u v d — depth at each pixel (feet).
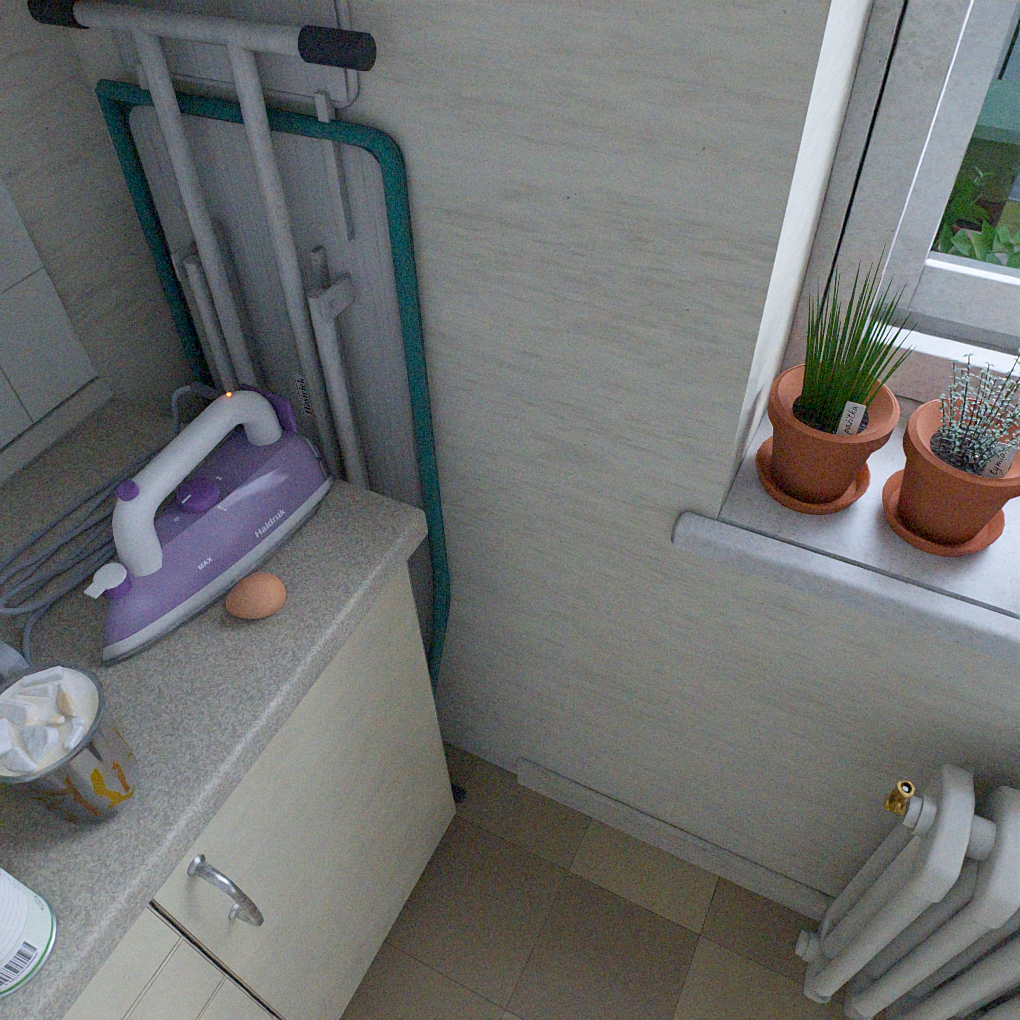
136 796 2.167
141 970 2.327
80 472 3.028
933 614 2.595
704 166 2.071
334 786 3.132
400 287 2.684
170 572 2.449
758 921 4.641
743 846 4.521
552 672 4.174
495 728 4.953
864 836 3.879
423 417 3.075
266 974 3.109
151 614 2.444
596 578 3.463
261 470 2.655
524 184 2.344
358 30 2.250
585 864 4.888
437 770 4.211
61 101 2.788
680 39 1.893
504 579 3.792
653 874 4.837
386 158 2.384
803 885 4.490
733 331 2.358
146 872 2.041
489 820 5.087
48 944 1.898
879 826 3.761
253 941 2.920
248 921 2.665
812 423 2.722
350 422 3.163
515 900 4.758
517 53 2.092
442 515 3.559
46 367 3.046
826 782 3.714
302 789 2.895
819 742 3.528
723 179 2.072
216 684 2.397
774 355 2.918
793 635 3.134
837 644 3.054
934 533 2.718
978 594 2.623
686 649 3.512
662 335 2.480
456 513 3.610
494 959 4.545
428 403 3.101
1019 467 2.528
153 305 3.439
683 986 4.426
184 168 2.643
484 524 3.570
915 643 2.865
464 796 5.181
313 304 2.775
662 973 4.473
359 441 3.406
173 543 2.454
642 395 2.675
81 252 3.050
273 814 2.758
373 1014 4.372
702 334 2.413
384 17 2.189
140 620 2.427
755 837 4.385
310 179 2.627
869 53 2.437
